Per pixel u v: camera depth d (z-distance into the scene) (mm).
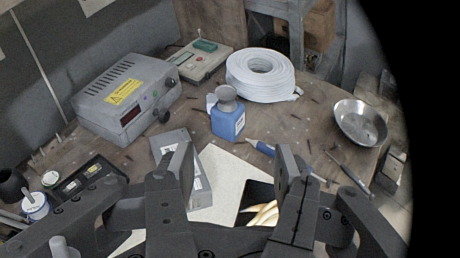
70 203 118
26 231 108
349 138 402
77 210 113
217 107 537
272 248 60
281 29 1070
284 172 101
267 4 612
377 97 848
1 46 673
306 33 951
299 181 91
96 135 727
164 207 92
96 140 717
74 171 663
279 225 69
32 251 97
